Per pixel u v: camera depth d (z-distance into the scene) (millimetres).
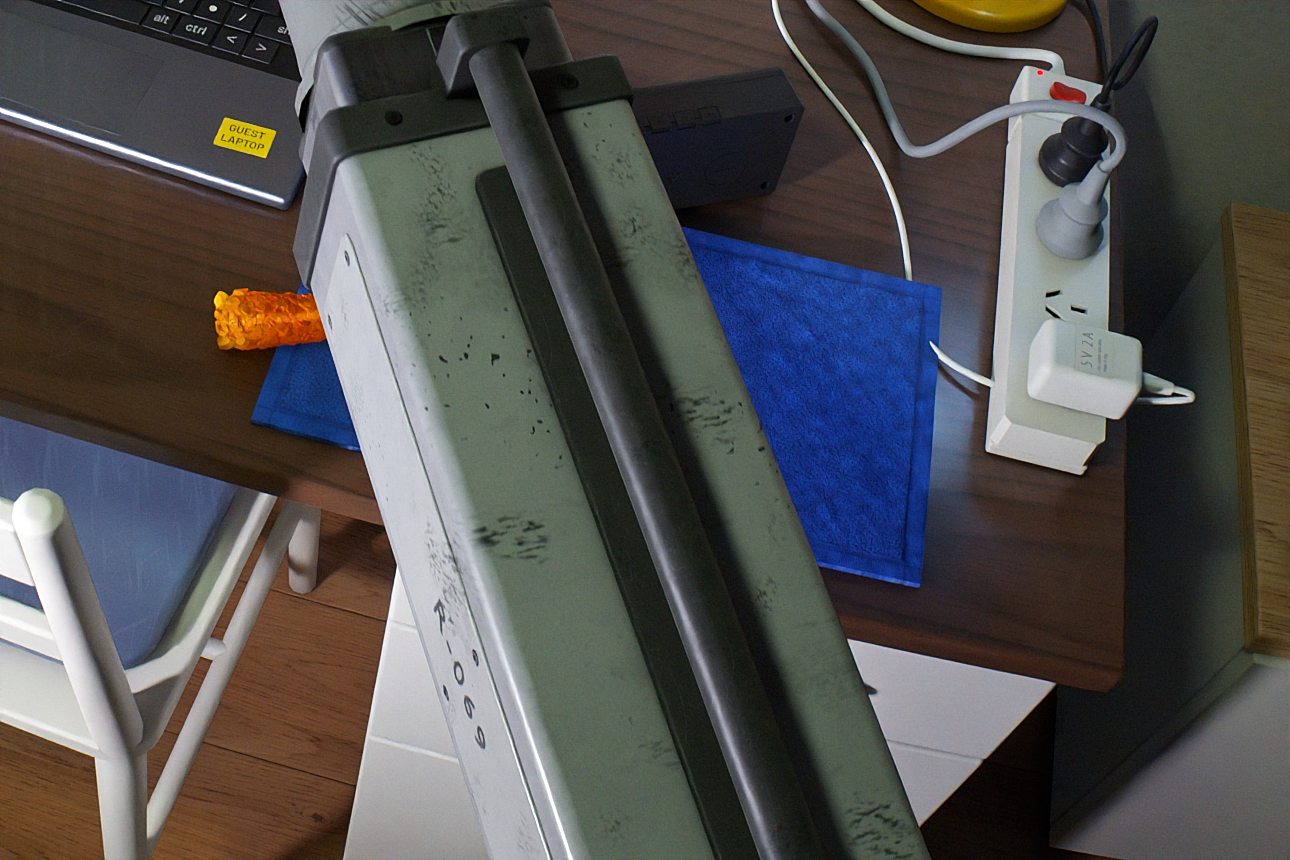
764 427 835
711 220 933
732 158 914
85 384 843
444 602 461
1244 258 1225
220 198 930
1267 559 1043
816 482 813
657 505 415
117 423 828
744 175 927
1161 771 1147
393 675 981
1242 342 1172
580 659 419
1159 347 1373
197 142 940
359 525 1597
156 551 1070
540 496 443
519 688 416
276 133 947
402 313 469
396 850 1199
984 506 809
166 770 1218
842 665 424
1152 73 1253
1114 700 1243
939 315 886
